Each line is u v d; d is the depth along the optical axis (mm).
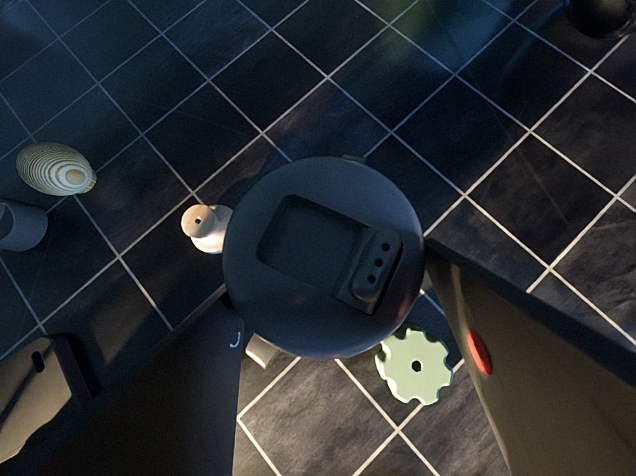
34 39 249
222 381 78
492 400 62
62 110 229
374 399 166
